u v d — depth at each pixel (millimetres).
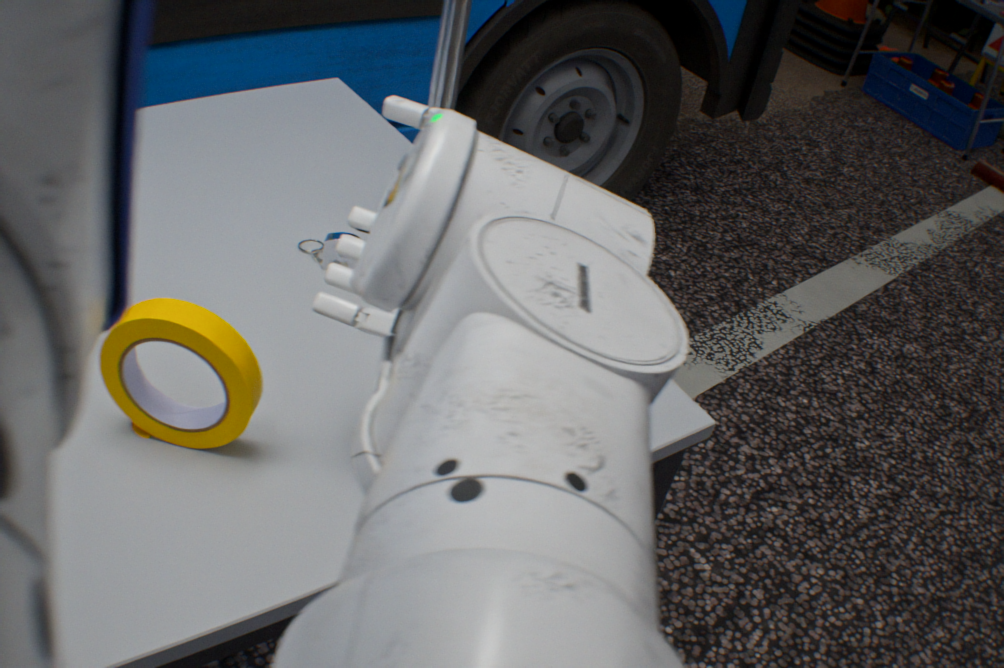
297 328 722
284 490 588
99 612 483
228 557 537
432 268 315
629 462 216
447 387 225
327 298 551
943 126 3696
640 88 2170
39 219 72
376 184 925
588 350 242
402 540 180
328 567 547
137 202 828
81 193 82
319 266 794
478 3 1686
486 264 252
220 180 883
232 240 804
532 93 2037
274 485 590
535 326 239
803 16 4159
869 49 4172
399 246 306
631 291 285
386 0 1556
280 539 556
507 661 140
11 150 68
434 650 143
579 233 301
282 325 722
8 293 73
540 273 264
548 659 142
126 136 122
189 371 660
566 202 326
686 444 714
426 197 303
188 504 562
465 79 1776
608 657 149
